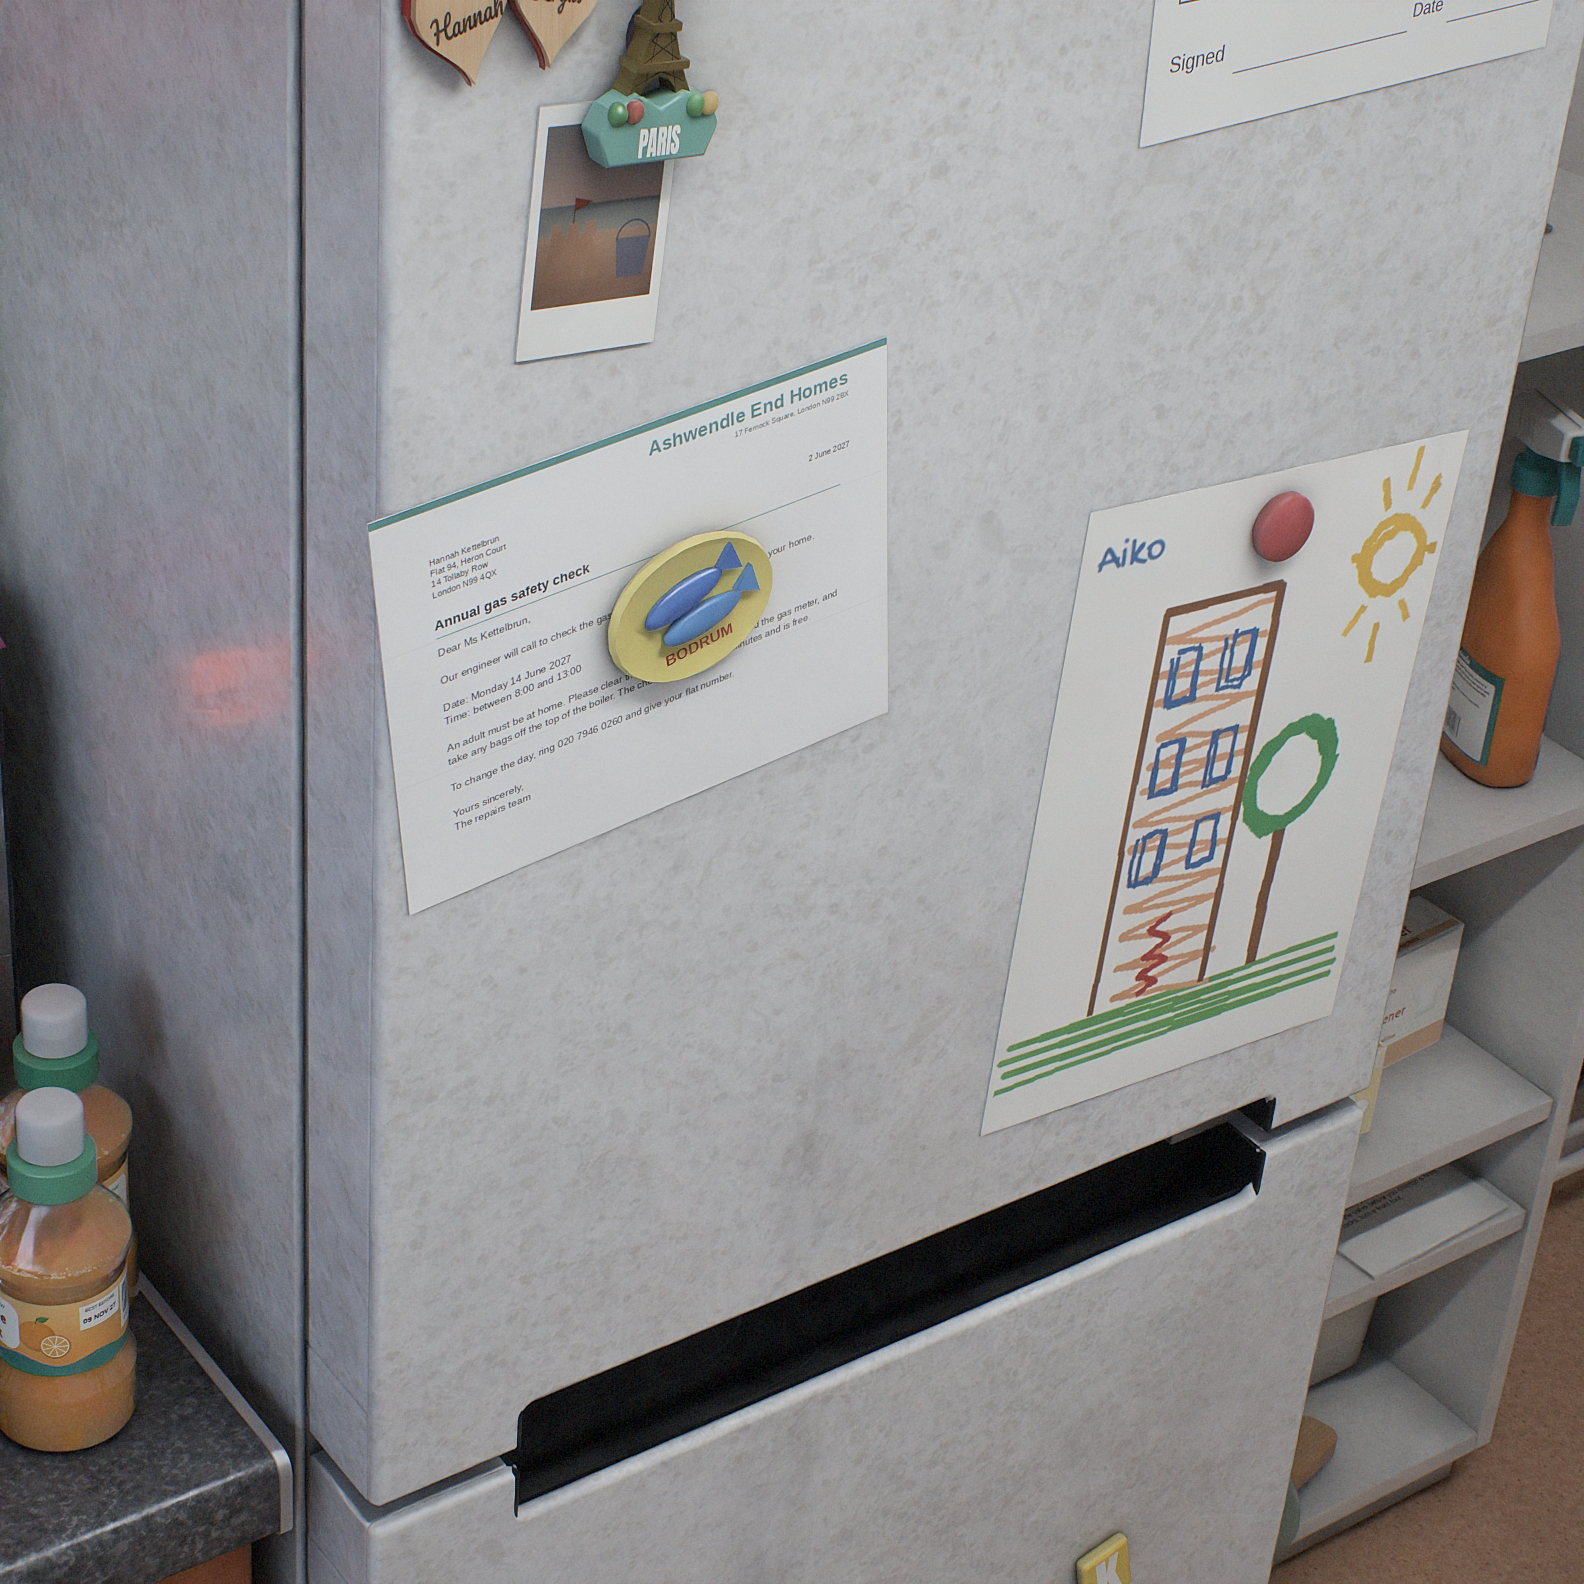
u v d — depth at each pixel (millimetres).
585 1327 1347
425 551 1108
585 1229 1318
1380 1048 2374
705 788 1240
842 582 1231
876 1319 1530
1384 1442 2622
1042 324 1230
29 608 1371
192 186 1142
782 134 1115
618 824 1222
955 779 1322
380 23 1010
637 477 1148
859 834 1304
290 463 1136
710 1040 1309
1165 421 1295
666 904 1258
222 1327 1405
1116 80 1194
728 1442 1440
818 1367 1500
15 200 1272
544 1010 1246
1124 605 1332
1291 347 1319
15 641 1395
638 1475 1414
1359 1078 1600
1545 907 2426
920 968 1365
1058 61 1173
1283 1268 1641
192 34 1112
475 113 1038
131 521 1261
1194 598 1355
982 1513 1585
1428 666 1474
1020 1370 1547
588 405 1120
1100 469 1286
